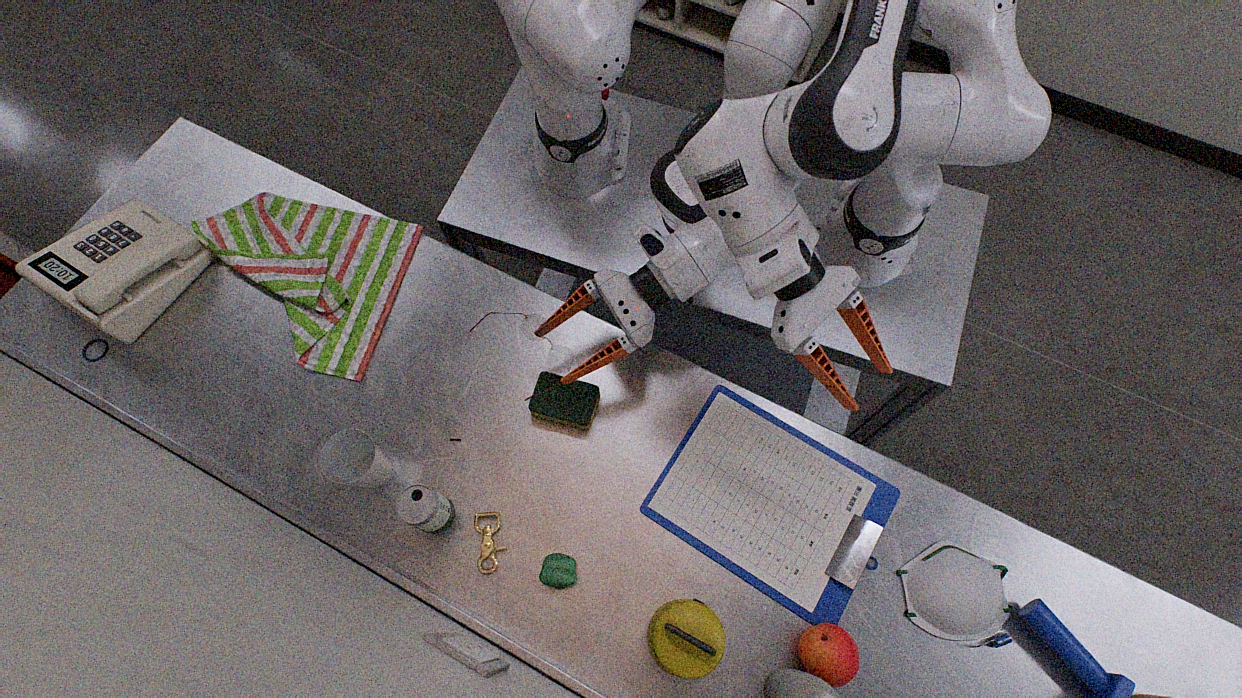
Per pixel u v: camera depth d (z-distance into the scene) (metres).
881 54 0.603
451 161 2.230
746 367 1.682
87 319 1.006
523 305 1.086
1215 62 1.937
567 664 0.888
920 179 0.944
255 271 1.087
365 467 0.988
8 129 2.288
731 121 0.664
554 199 1.226
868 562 0.933
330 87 2.351
